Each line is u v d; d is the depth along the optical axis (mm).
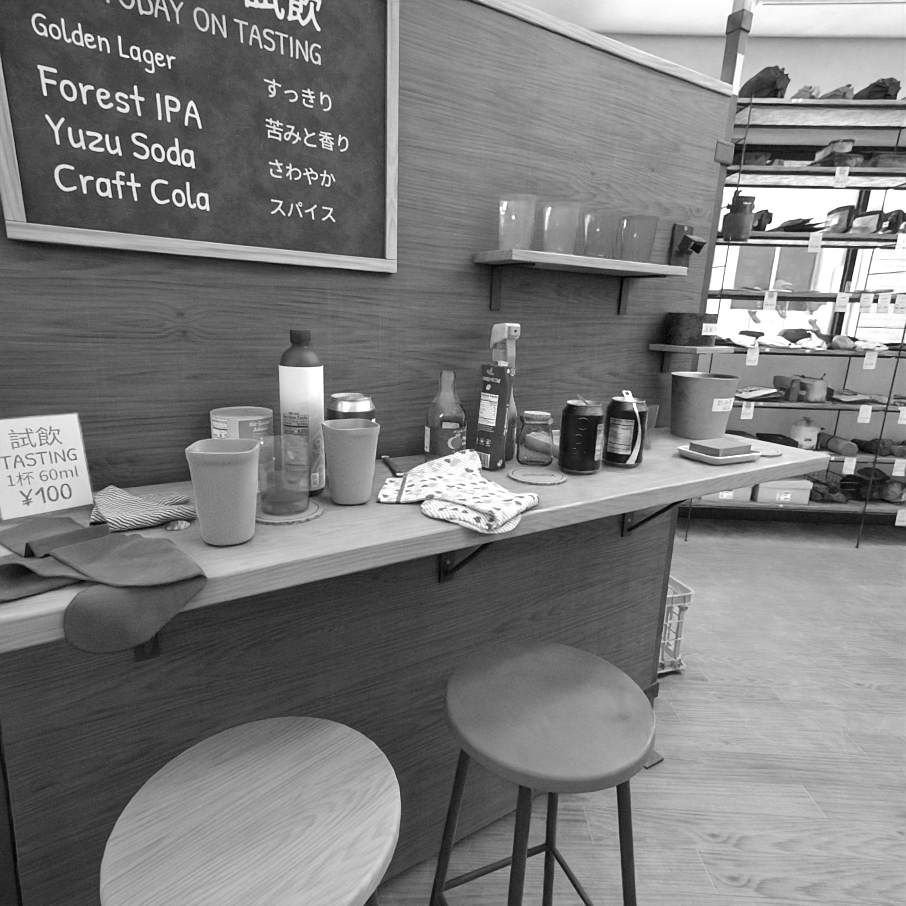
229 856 599
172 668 853
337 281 860
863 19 2793
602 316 1166
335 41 784
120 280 717
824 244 3084
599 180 1086
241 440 620
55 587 495
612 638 1414
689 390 1196
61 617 474
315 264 824
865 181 2940
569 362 1145
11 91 628
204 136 726
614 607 1392
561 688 876
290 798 667
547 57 971
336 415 779
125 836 619
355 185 837
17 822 790
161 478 789
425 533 651
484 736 772
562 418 910
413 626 1076
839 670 2057
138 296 730
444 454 894
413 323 942
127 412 751
